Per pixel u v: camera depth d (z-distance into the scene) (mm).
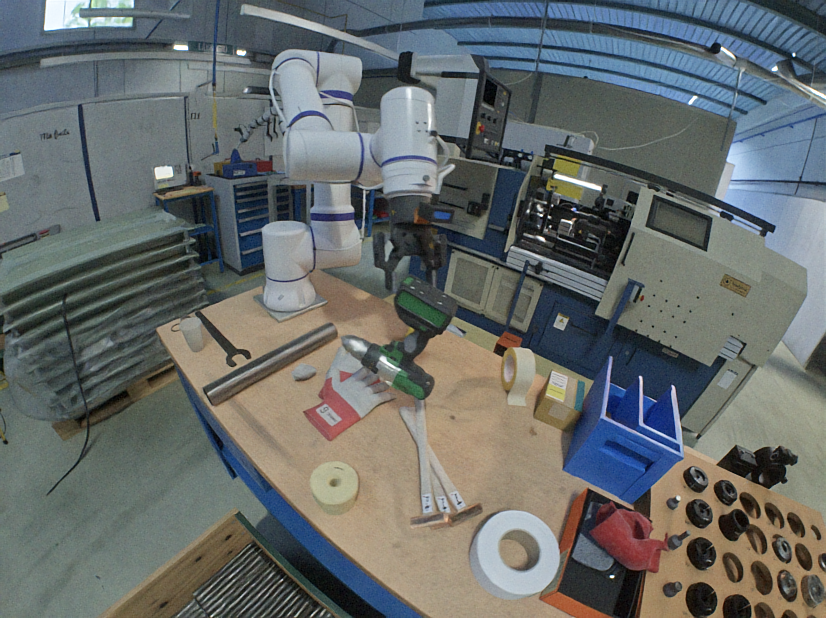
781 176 5451
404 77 1635
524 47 11107
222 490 1232
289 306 1033
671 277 1514
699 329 1493
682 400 1783
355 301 1194
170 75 3629
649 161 3575
